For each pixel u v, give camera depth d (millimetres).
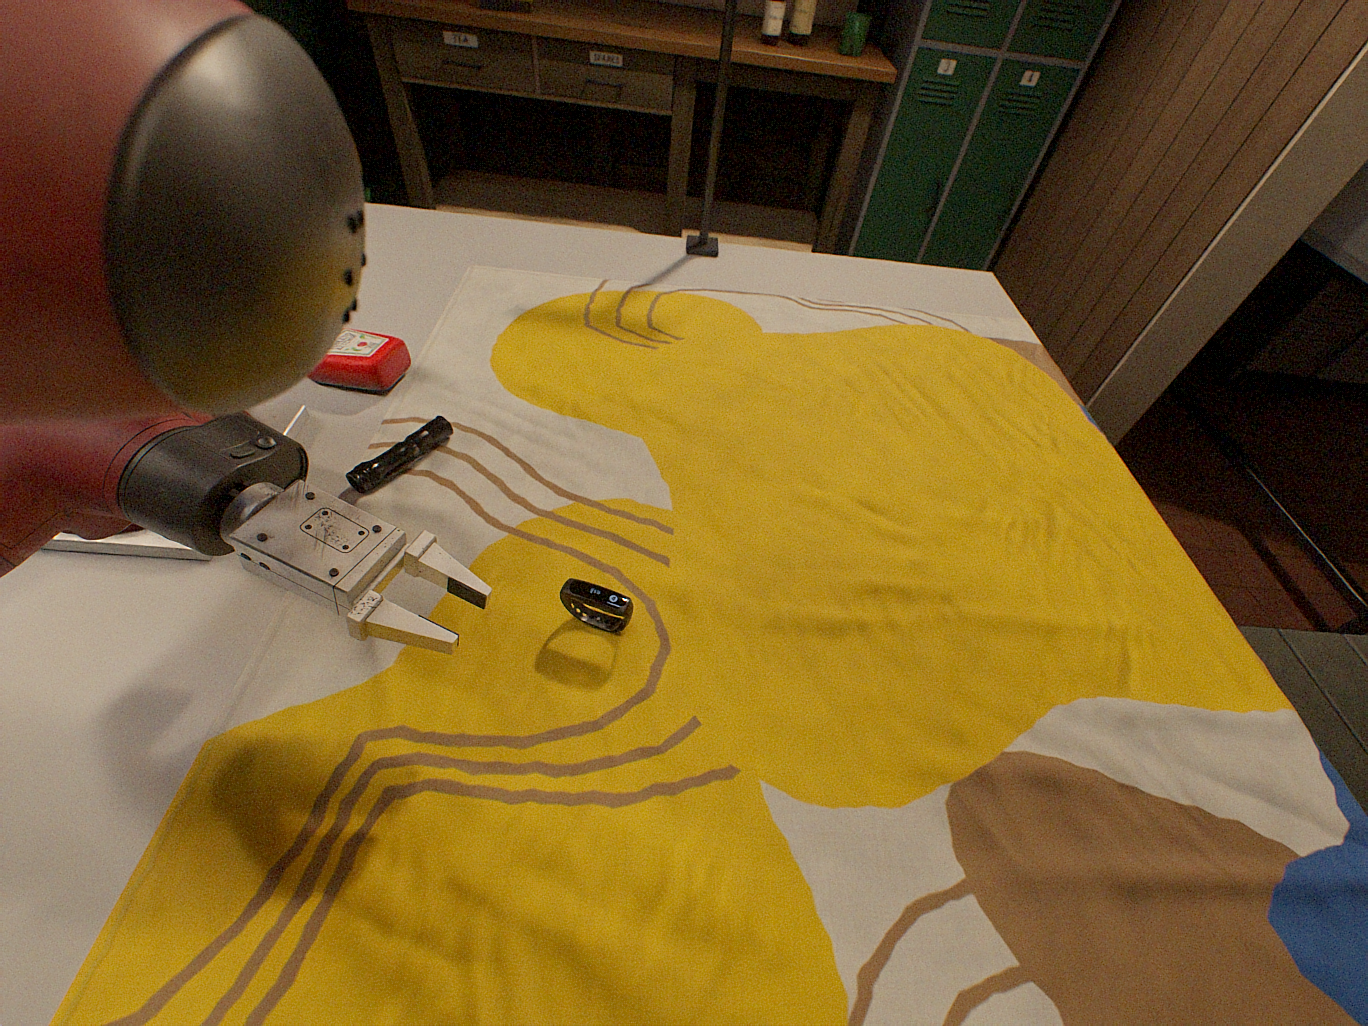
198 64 108
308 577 396
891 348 938
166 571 546
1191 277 1558
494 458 685
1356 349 2341
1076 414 868
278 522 407
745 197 2760
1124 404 1878
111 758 440
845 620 582
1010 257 2383
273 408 678
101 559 547
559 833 437
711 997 384
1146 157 1728
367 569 410
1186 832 486
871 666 557
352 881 405
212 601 531
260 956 374
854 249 2412
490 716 489
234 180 111
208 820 419
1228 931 441
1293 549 1938
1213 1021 403
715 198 2767
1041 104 2018
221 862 404
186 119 104
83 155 97
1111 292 1821
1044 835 472
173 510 386
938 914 428
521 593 570
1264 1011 410
